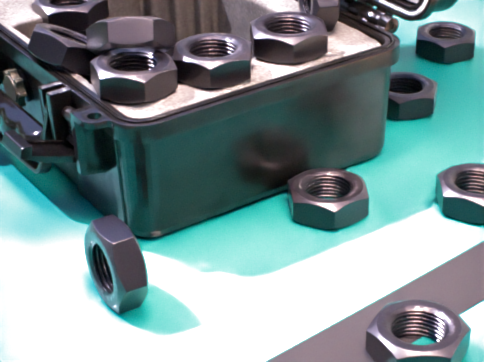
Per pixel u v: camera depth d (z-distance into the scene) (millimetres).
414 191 559
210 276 499
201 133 508
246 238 525
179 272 502
